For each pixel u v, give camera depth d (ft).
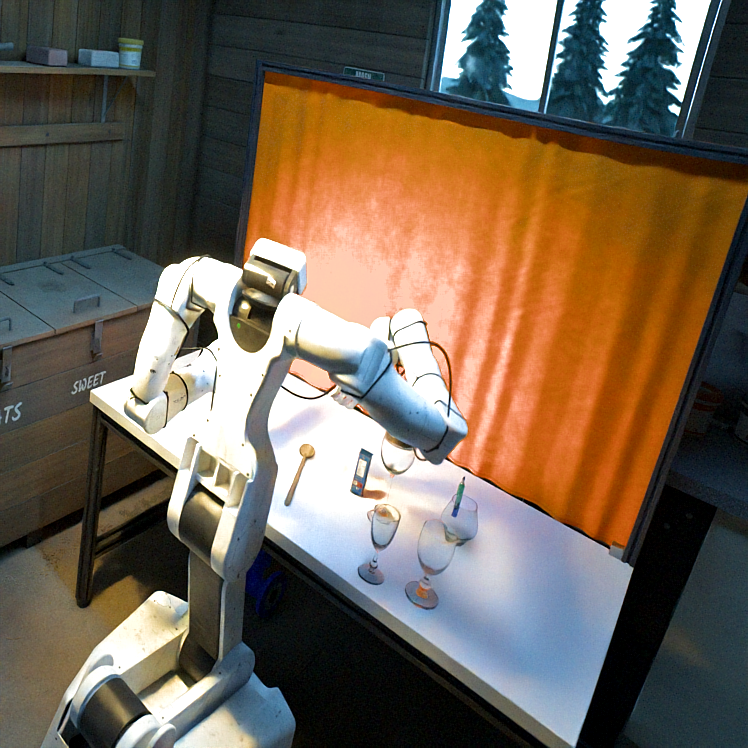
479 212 5.777
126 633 5.819
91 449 7.299
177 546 8.873
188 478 4.949
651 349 4.664
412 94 6.136
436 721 6.306
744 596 4.824
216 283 4.840
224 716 5.036
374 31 9.016
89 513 7.441
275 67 7.472
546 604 4.410
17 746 6.072
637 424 4.778
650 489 4.633
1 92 9.134
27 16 9.106
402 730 6.230
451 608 4.407
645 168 4.607
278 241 7.853
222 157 11.631
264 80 7.755
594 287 5.005
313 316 4.218
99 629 7.502
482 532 5.183
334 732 6.249
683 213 4.439
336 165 7.077
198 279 4.992
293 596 8.049
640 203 4.653
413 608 4.421
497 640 4.118
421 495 5.669
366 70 9.177
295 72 7.236
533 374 5.466
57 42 9.527
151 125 11.135
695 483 4.935
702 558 5.016
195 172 12.130
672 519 5.167
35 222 10.039
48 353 7.931
